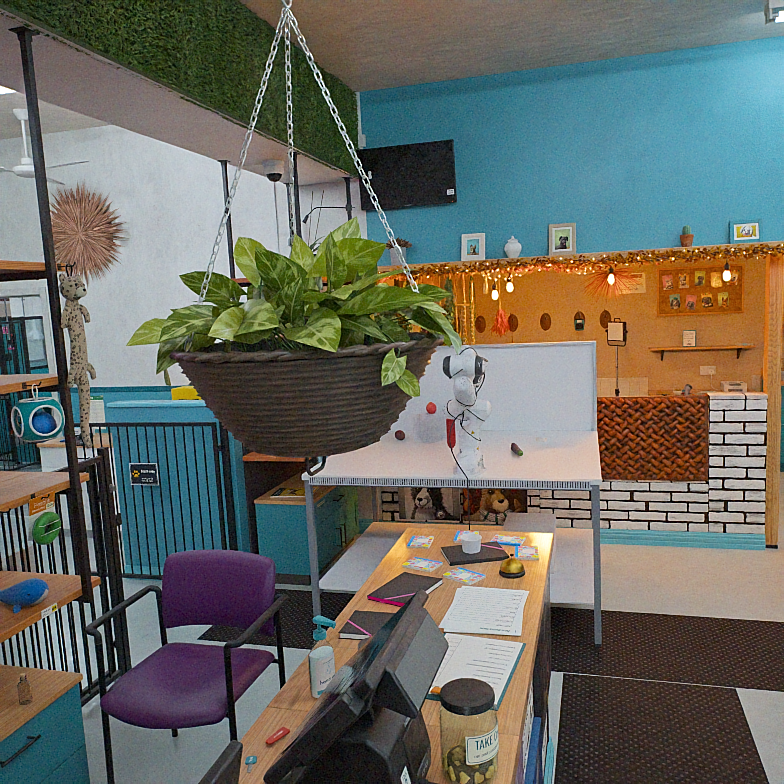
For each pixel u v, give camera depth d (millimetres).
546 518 4397
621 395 7743
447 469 3950
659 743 2915
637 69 4756
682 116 4725
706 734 2958
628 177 4865
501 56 4637
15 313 10650
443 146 5042
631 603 4228
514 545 2601
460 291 8048
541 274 7789
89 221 5974
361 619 2031
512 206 5094
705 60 4643
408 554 2568
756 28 4358
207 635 4080
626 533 5197
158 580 4947
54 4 2364
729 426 4921
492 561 2460
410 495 5584
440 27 4087
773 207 4660
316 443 897
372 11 3813
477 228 5180
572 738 2976
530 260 4968
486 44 4402
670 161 4782
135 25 2757
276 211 5564
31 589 2340
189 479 4772
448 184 5097
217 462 4599
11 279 2408
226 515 4736
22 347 8809
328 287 995
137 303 6010
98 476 3464
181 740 3102
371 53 4459
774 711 3097
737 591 4320
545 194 5023
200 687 2638
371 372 857
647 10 3989
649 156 4812
